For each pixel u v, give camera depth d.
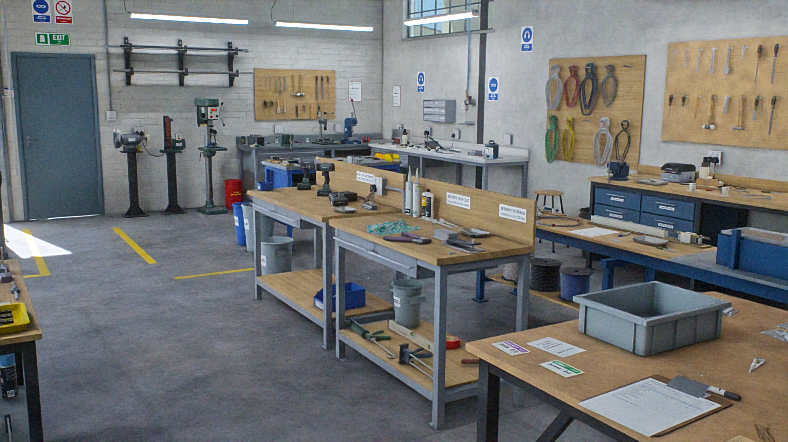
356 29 10.405
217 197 10.422
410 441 3.520
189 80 9.959
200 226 8.918
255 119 10.512
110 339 4.901
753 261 3.836
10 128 8.933
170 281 6.379
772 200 5.424
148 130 9.783
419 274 3.687
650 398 1.842
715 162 6.418
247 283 6.338
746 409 1.794
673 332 2.190
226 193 10.136
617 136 7.362
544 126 8.382
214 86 10.149
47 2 8.924
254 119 10.524
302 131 10.941
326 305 4.682
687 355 2.158
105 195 9.629
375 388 4.140
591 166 7.801
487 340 2.270
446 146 10.093
